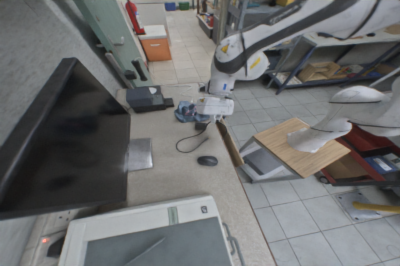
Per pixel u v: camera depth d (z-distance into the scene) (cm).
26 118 24.1
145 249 29.9
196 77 228.2
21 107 34.6
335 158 67.7
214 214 32.2
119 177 44.0
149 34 222.1
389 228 105.5
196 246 30.2
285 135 76.0
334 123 50.5
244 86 213.5
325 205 114.8
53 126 26.2
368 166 86.7
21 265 27.1
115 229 30.4
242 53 28.1
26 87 36.9
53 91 28.7
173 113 80.0
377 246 99.1
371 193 120.5
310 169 64.3
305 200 117.1
